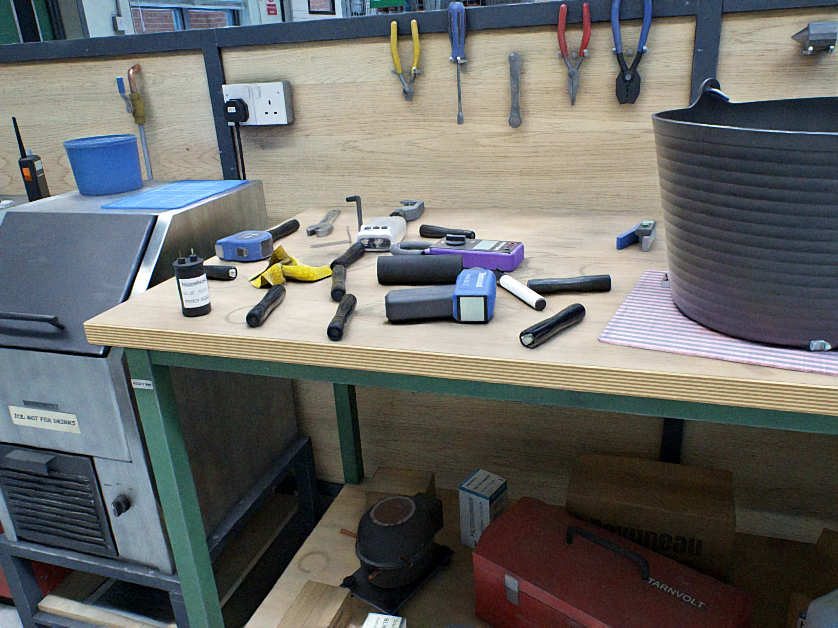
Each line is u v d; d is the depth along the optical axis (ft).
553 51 4.303
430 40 4.514
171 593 4.370
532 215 4.387
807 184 2.066
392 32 4.488
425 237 4.047
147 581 4.403
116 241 4.119
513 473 5.557
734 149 2.154
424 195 4.923
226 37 4.919
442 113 4.666
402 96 4.710
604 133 4.385
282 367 2.936
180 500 3.439
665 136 2.428
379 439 5.861
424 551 4.366
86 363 3.893
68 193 5.018
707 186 2.291
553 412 5.238
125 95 5.144
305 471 5.839
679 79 4.138
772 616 4.131
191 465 4.465
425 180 4.879
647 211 4.306
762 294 2.304
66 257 4.177
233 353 2.844
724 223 2.291
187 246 4.283
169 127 5.384
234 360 3.006
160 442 3.320
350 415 5.387
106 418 4.009
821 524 4.889
